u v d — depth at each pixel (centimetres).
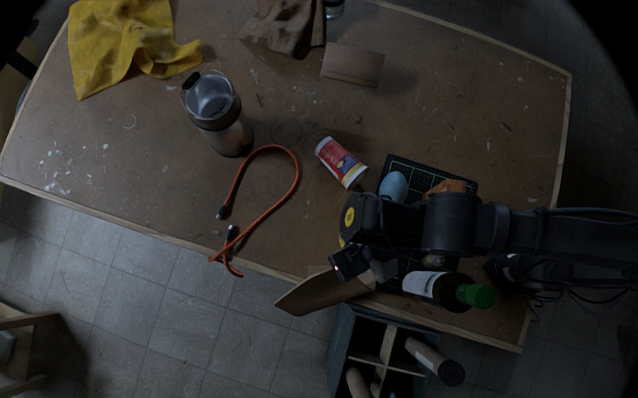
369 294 66.2
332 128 69.6
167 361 138.8
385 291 66.2
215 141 60.7
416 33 71.9
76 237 144.4
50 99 71.1
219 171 68.9
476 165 68.7
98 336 139.9
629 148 147.4
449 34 71.9
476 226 28.0
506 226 26.9
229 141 60.9
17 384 119.1
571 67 151.9
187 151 69.4
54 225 145.1
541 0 156.4
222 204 68.2
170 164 69.1
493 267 65.7
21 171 69.4
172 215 68.0
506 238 27.0
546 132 69.4
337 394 100.8
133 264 143.0
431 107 70.0
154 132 69.9
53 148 69.8
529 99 70.2
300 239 67.3
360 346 135.5
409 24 72.1
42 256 143.7
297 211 67.9
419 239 33.1
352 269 40.4
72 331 140.2
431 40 71.7
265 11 71.4
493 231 27.6
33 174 69.3
